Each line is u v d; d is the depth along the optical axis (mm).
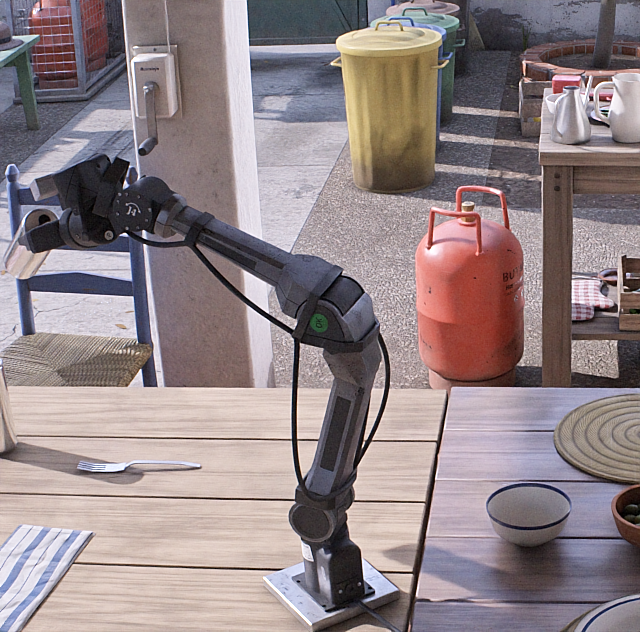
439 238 3854
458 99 6863
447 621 1831
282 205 5478
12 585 1867
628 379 4139
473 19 7567
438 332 3912
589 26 7743
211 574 1915
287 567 1936
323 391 2413
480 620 1835
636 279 4166
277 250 1673
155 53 3063
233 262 1661
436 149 6099
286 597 1845
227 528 2021
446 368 3951
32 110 6480
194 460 2196
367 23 7693
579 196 5572
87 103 6934
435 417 2334
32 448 2220
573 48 7302
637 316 3933
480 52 7758
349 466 1789
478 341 3902
